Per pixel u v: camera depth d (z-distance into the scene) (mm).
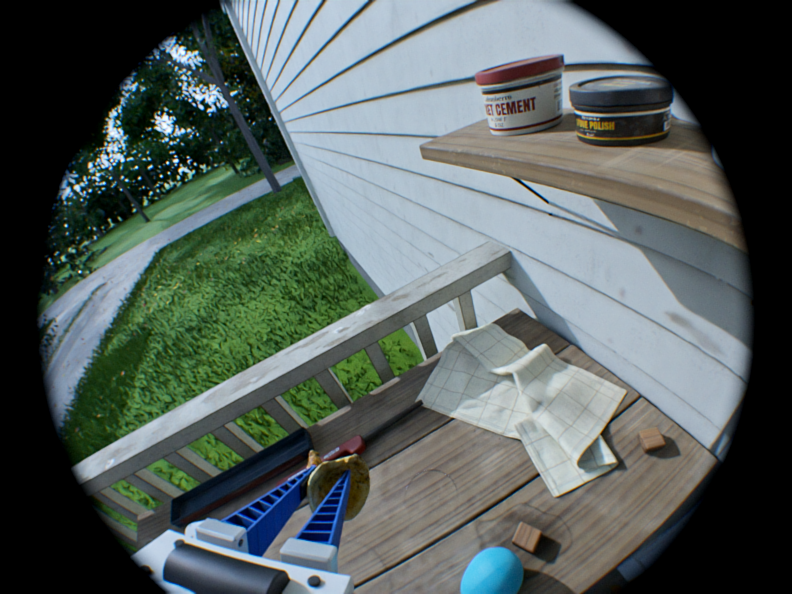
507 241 612
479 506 409
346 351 590
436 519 414
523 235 561
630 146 212
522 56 357
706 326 312
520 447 453
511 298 717
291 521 468
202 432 551
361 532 428
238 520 175
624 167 188
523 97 278
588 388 481
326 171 2126
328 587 123
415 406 549
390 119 811
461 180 652
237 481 551
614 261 404
